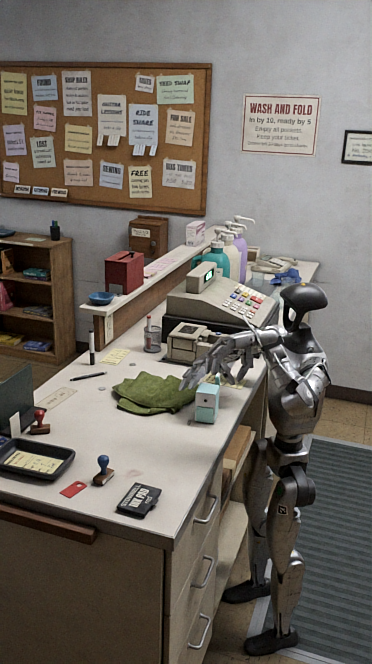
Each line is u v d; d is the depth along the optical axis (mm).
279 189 3532
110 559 1351
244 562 2450
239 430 2375
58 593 1453
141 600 1363
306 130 3364
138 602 1368
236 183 3607
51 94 3795
